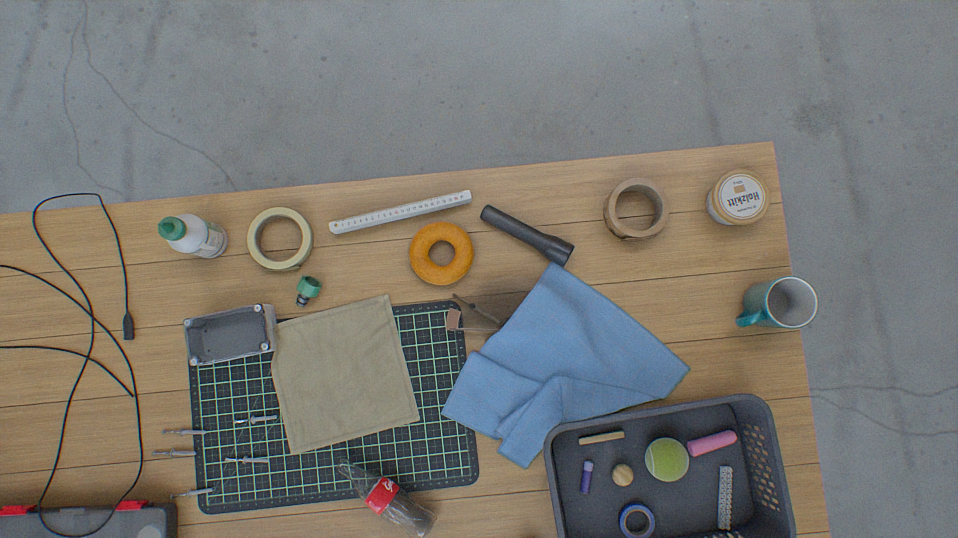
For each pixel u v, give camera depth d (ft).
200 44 6.345
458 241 3.461
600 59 6.317
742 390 3.479
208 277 3.549
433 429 3.455
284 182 6.206
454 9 6.372
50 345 3.515
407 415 3.459
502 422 3.398
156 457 3.454
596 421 3.144
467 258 3.449
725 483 3.397
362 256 3.557
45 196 6.200
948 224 6.146
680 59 6.315
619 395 3.458
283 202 3.589
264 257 3.476
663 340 3.507
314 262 3.555
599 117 6.260
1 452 3.459
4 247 3.568
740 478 3.421
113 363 3.504
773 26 6.345
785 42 6.328
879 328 6.051
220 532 3.415
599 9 6.368
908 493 5.903
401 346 3.495
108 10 6.382
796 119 6.252
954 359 6.021
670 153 3.609
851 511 5.889
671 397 3.477
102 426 3.471
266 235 3.571
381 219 3.466
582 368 3.485
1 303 3.538
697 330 3.512
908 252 6.121
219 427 3.460
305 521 3.419
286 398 3.470
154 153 6.238
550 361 3.489
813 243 6.132
